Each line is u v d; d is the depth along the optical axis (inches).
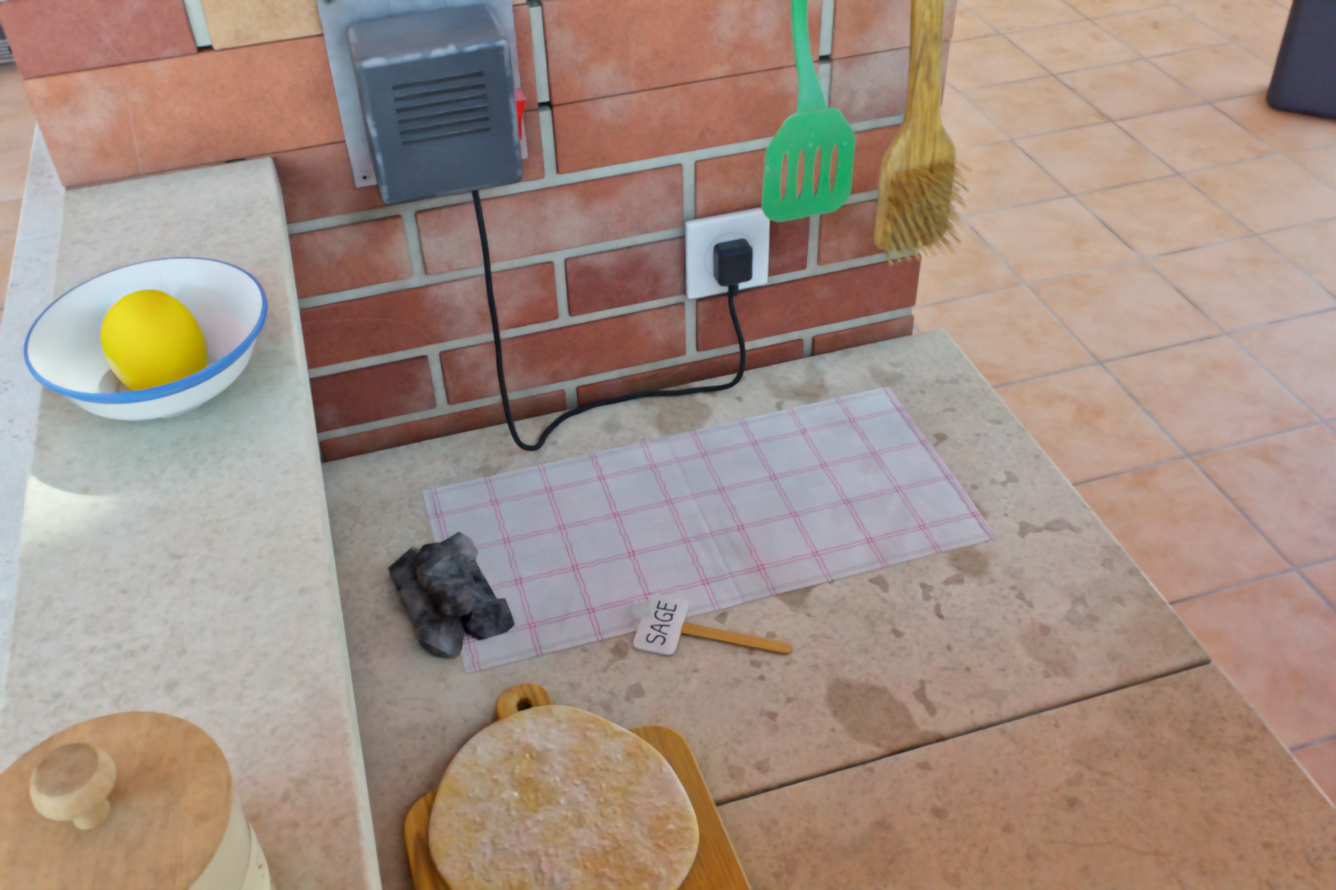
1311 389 103.01
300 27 37.62
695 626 40.87
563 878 33.32
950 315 112.58
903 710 38.27
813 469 46.59
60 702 23.56
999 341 109.41
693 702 38.76
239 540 26.68
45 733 23.02
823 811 35.72
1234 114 139.46
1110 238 121.25
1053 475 45.95
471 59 36.40
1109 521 92.36
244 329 31.13
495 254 44.53
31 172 64.55
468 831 34.50
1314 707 79.30
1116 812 35.38
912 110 41.84
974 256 119.69
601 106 42.17
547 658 40.27
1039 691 38.63
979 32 158.29
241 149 39.41
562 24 40.00
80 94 36.94
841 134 40.64
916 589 41.97
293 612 25.08
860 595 41.85
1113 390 103.80
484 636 40.43
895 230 43.83
